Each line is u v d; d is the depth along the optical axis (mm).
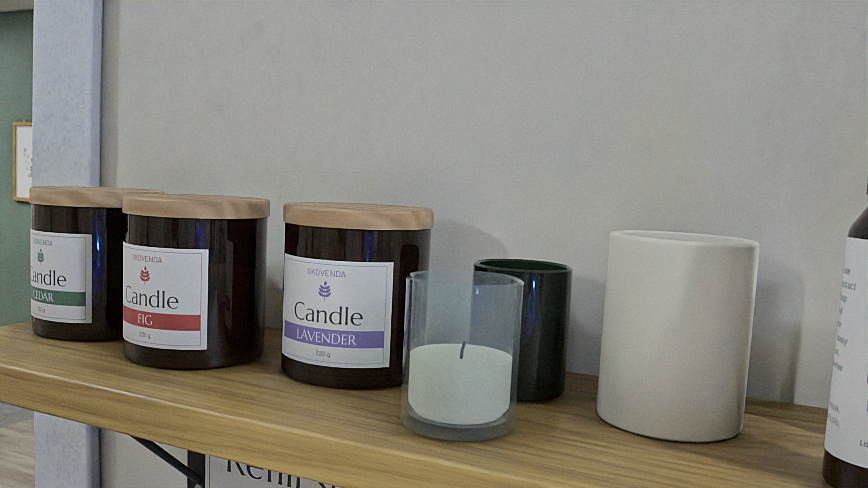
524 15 447
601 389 362
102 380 383
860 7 377
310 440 325
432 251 482
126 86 574
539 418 359
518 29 449
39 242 460
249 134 531
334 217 380
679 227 421
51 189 453
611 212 435
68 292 456
